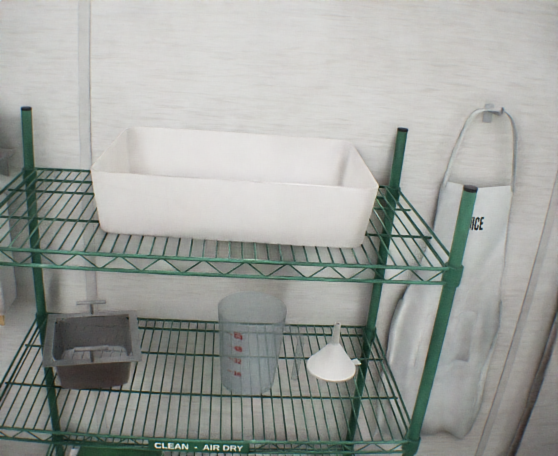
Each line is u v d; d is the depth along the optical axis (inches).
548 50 52.81
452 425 67.50
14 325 60.26
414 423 44.39
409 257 60.14
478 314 61.39
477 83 53.68
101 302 52.26
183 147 50.53
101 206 38.91
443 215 57.43
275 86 52.68
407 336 61.79
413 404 66.00
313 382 65.37
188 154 50.72
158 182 38.02
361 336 61.51
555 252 61.18
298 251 59.04
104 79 51.38
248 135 50.46
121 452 60.21
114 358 46.63
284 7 50.09
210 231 39.80
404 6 50.63
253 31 50.71
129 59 50.88
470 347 63.01
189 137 50.31
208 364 63.53
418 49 52.17
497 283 60.70
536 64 53.27
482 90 53.96
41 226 56.24
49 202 55.37
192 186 38.21
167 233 39.80
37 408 64.61
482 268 60.02
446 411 67.08
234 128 53.90
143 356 62.64
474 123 55.15
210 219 39.37
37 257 55.02
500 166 56.99
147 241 57.57
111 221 39.28
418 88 53.55
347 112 54.01
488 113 54.73
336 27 51.02
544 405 69.57
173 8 49.49
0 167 51.66
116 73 51.26
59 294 59.18
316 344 63.42
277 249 58.81
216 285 59.90
